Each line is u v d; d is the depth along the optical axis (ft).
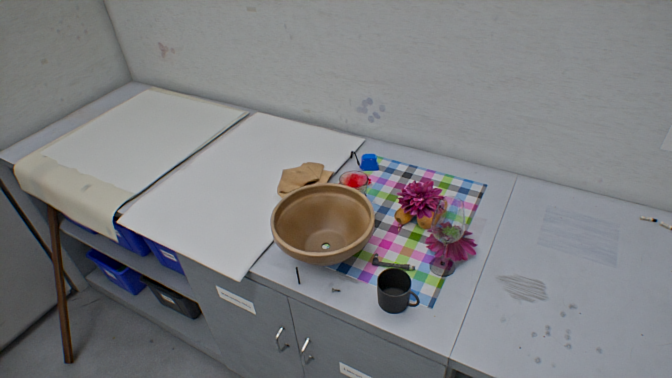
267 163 5.134
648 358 3.023
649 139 3.862
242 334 4.982
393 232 4.167
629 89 3.709
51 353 6.668
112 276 7.036
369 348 3.662
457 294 3.570
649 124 3.790
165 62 6.659
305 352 4.385
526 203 4.369
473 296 3.544
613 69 3.681
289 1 4.909
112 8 6.530
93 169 5.273
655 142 3.851
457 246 3.819
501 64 4.145
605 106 3.891
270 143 5.461
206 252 4.108
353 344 3.763
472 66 4.301
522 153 4.585
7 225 6.189
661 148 3.852
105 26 6.683
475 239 4.033
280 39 5.295
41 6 5.792
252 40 5.526
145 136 5.809
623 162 4.102
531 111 4.268
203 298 4.923
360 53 4.854
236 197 4.677
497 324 3.328
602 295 3.462
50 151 5.676
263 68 5.718
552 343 3.172
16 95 5.828
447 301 3.524
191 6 5.700
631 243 3.865
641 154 3.974
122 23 6.622
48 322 7.130
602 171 4.259
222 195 4.720
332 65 5.141
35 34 5.826
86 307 7.332
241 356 5.474
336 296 3.634
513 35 3.934
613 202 4.296
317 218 4.210
